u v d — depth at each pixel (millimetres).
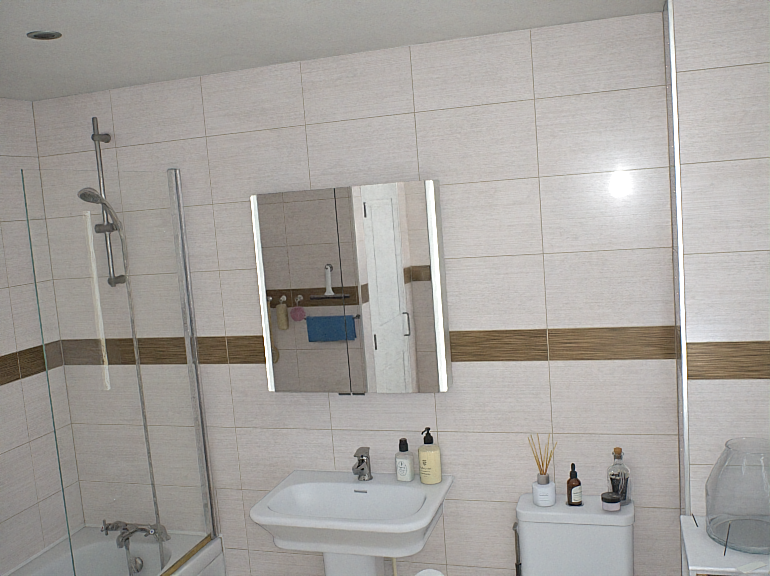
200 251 2879
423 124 2561
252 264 2821
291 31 2211
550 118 2435
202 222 2861
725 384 2123
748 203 2046
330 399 2796
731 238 2070
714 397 2136
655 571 2518
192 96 2806
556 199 2462
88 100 2944
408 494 2606
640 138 2361
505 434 2614
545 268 2501
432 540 2746
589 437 2528
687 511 2197
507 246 2529
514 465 2618
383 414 2740
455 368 2637
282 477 2899
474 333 2601
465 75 2498
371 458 2777
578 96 2400
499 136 2491
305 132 2692
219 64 2611
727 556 1926
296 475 2808
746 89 2011
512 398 2591
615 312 2452
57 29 1961
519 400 2584
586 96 2393
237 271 2843
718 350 2117
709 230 2084
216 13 1943
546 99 2431
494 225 2533
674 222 2245
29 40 2048
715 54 2023
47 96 2946
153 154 2887
